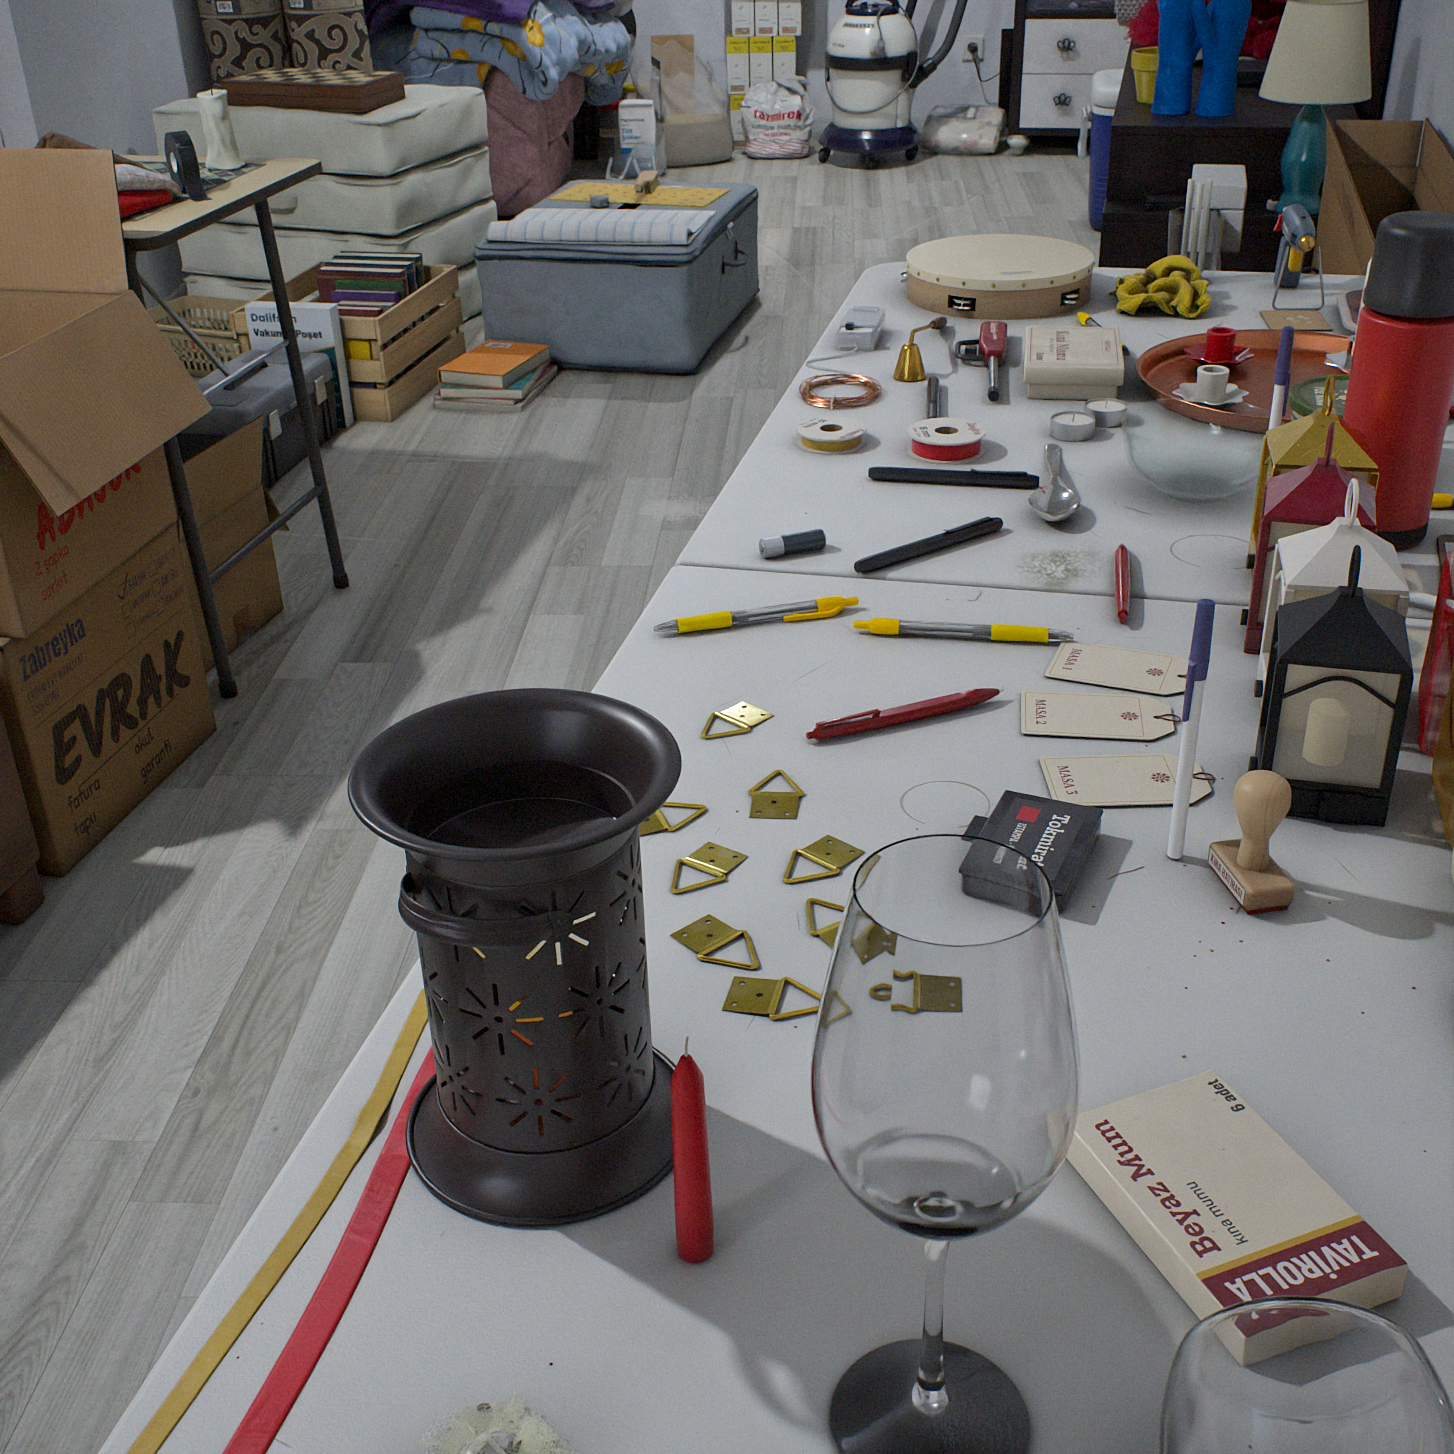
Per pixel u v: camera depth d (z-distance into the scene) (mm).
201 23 4778
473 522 3281
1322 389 1363
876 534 1286
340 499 3408
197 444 3415
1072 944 832
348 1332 636
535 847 595
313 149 4123
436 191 4253
